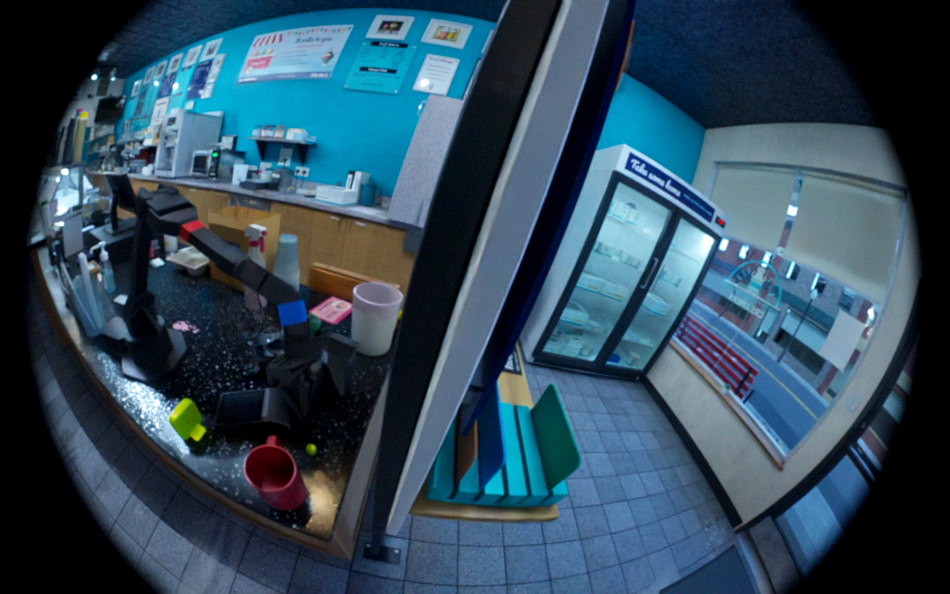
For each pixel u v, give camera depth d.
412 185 1.723
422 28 1.612
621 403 1.996
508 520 0.244
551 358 2.143
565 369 2.317
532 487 0.258
